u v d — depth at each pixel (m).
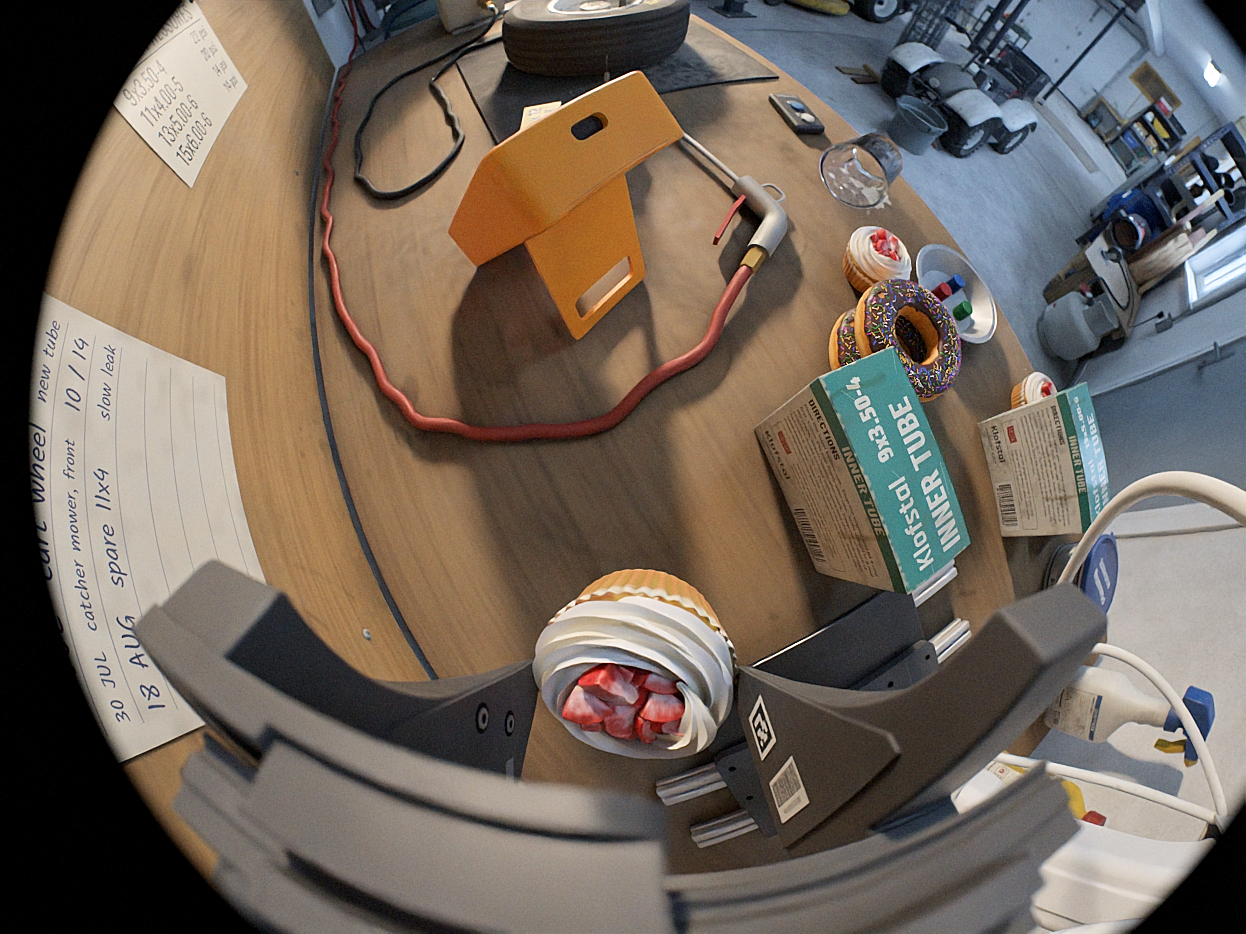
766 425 0.293
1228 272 0.575
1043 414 0.262
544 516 0.288
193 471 0.092
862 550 0.220
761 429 0.305
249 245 0.175
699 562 0.296
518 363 0.308
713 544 0.300
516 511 0.286
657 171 0.363
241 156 0.140
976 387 0.362
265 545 0.140
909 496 0.194
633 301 0.330
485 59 0.389
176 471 0.078
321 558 0.195
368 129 0.345
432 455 0.284
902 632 0.276
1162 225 1.343
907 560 0.187
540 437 0.293
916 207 0.407
